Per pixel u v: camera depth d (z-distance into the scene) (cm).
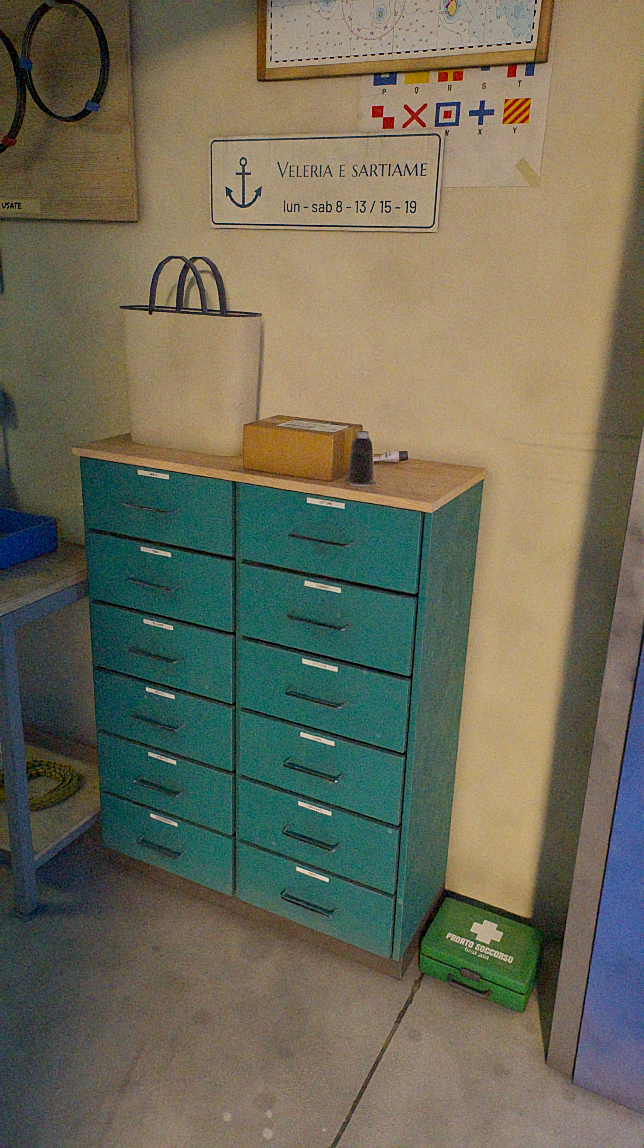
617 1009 184.7
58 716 300.0
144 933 232.8
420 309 202.3
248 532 197.6
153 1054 198.6
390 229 199.3
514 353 195.4
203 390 206.1
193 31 208.4
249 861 227.0
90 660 285.1
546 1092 193.1
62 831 245.2
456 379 203.1
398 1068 197.1
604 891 178.2
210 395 205.5
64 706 297.1
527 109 180.5
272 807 218.1
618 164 176.0
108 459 209.5
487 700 223.3
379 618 188.4
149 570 214.3
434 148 190.0
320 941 229.0
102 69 212.4
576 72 174.9
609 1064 189.5
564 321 188.8
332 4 191.3
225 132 211.8
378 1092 191.5
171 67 213.5
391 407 212.4
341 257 207.4
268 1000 213.4
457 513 192.5
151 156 222.7
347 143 198.3
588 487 196.4
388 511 180.1
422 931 231.4
